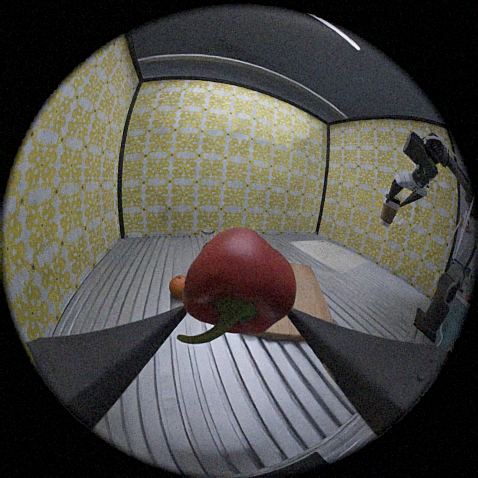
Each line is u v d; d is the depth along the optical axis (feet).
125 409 0.205
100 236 1.388
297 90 3.751
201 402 0.417
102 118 0.778
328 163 2.937
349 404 0.275
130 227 2.155
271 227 3.098
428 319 0.367
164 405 0.329
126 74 0.608
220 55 2.034
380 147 1.549
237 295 0.260
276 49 1.529
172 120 1.741
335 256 2.265
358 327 0.830
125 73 0.570
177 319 0.283
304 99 4.291
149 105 1.455
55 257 0.535
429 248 0.930
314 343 0.189
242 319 0.312
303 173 2.886
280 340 0.815
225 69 2.888
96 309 0.727
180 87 1.475
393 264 1.675
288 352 0.722
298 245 2.620
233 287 0.242
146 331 0.179
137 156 1.784
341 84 2.257
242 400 0.434
